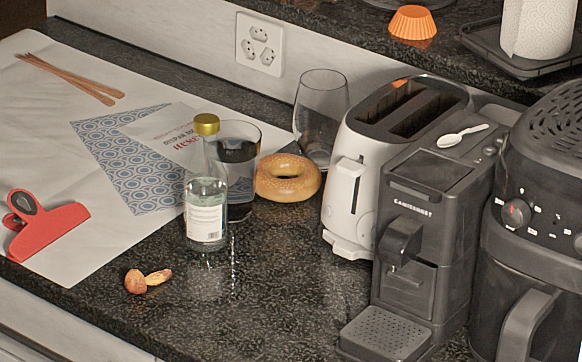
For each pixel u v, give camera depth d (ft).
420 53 6.444
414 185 5.282
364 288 5.942
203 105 7.145
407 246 5.287
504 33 6.438
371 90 6.934
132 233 6.109
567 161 4.979
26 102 7.000
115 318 5.593
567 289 5.119
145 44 7.602
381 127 5.989
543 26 6.319
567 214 5.008
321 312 5.769
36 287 5.782
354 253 6.040
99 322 5.654
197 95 7.236
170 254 6.009
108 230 6.109
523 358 5.093
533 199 5.058
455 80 6.407
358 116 6.088
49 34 7.675
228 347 5.512
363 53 6.864
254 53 7.215
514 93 6.270
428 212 5.319
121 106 7.055
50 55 7.452
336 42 6.920
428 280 5.465
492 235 5.228
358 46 6.607
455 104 6.323
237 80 7.363
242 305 5.755
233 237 6.168
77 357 5.953
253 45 7.164
